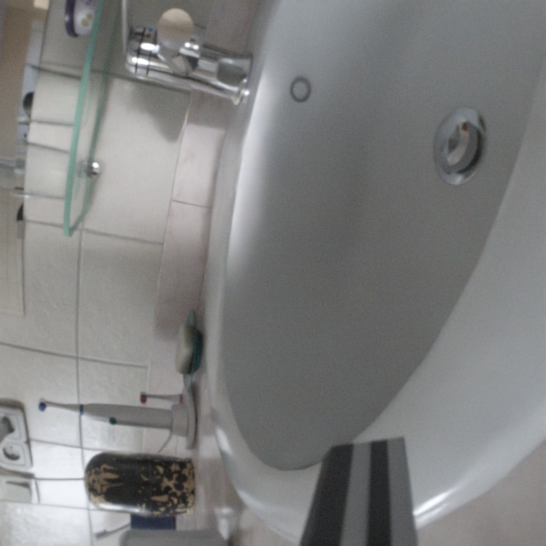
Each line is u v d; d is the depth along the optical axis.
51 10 0.341
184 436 0.477
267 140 0.322
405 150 0.323
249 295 0.331
